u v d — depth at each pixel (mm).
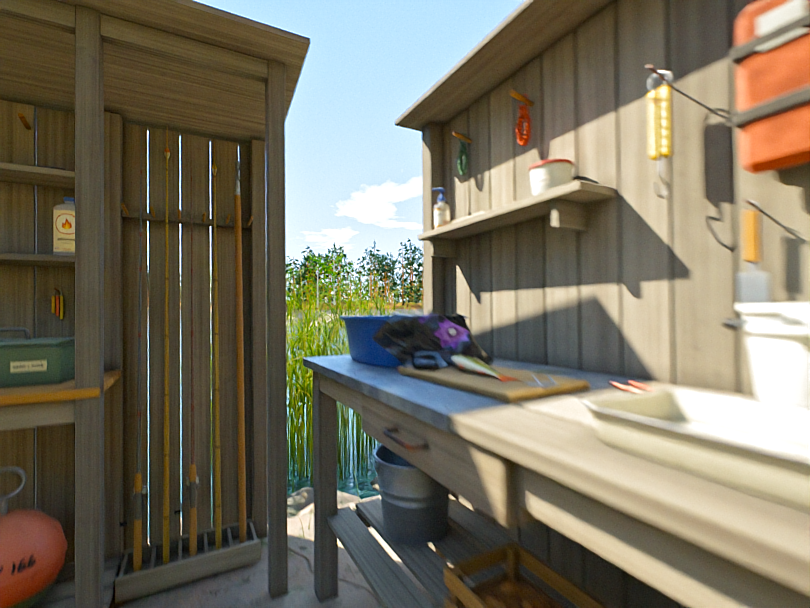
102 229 1202
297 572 1532
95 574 1152
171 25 1250
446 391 810
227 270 1771
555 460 450
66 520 1490
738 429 513
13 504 1420
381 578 1067
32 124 1461
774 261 721
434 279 1614
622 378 940
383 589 1025
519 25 1080
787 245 705
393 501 1223
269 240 1403
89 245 1158
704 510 326
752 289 721
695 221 833
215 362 1630
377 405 900
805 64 629
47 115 1482
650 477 391
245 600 1386
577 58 1084
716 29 799
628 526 411
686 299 849
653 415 564
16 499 1424
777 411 483
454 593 890
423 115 1573
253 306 1761
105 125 1514
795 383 532
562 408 667
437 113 1558
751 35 688
